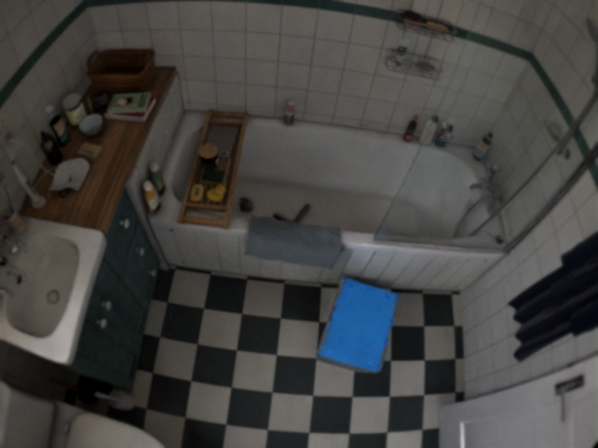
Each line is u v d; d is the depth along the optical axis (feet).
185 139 5.996
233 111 6.316
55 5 3.844
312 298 6.347
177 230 5.288
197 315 6.084
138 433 3.615
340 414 5.132
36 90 3.951
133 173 4.456
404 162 6.472
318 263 5.341
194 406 5.148
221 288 6.400
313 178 7.055
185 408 5.115
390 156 6.417
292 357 5.719
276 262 5.761
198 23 4.922
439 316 6.127
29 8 3.332
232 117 6.255
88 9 4.705
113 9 4.726
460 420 4.278
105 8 4.705
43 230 3.756
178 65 5.589
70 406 3.808
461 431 4.151
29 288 3.671
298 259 5.330
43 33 3.780
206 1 4.612
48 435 3.401
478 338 5.294
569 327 2.848
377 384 5.425
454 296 6.357
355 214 6.868
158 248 5.794
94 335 3.756
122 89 5.088
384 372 5.548
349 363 4.826
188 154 6.139
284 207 6.905
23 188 3.992
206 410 5.122
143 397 5.156
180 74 5.739
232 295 6.333
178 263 6.270
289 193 7.083
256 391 5.358
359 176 6.897
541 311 3.571
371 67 5.224
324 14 4.608
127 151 4.530
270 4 4.580
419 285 6.043
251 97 6.018
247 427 4.989
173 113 5.765
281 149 6.617
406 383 5.411
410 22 4.100
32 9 3.390
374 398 5.280
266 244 5.070
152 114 4.946
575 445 1.838
